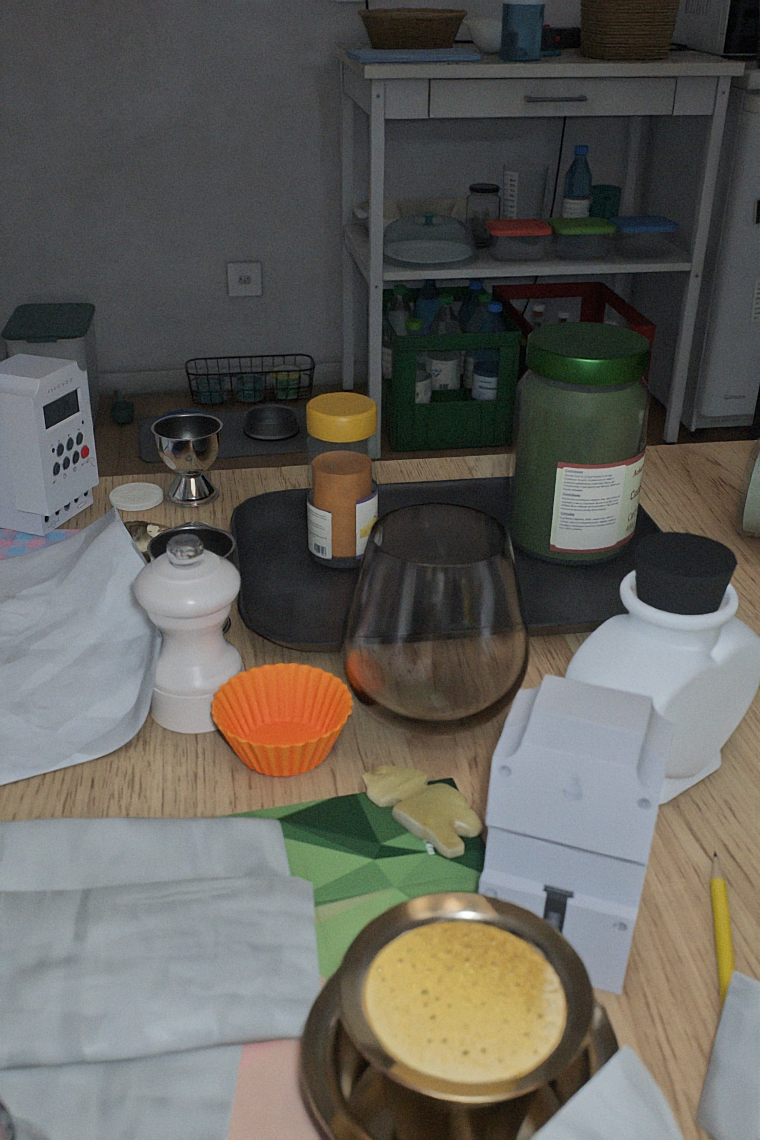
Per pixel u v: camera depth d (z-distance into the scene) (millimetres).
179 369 3084
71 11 2630
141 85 2729
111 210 2857
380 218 2425
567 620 669
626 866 418
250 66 2746
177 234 2911
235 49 2723
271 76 2765
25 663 632
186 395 3078
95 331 2999
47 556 730
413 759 564
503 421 2758
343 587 700
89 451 785
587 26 2422
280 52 2742
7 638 654
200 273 2968
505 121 2903
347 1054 389
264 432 2795
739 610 692
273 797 539
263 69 2754
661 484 850
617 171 3010
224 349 3077
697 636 503
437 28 2513
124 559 671
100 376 3047
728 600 509
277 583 704
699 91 2404
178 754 566
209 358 3049
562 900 428
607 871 422
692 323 2655
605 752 397
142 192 2848
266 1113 393
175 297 2988
